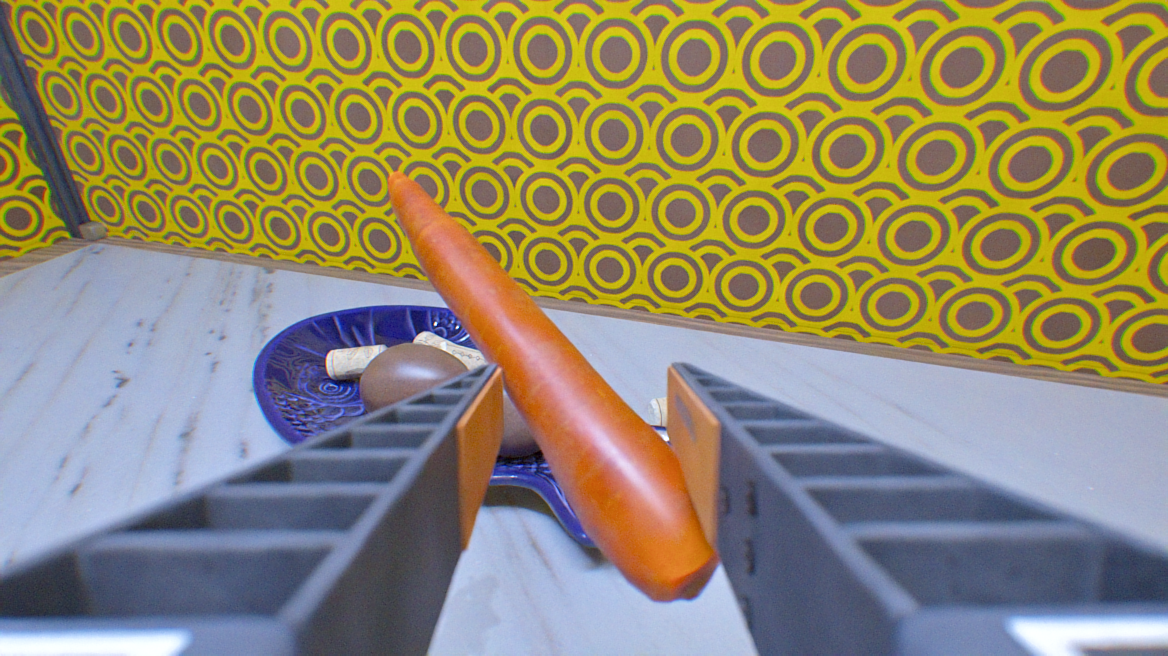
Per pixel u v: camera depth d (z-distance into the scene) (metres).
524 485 0.351
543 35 0.506
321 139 0.615
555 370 0.151
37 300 0.612
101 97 0.669
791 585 0.069
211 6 0.579
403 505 0.072
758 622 0.082
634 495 0.131
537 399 0.150
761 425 0.100
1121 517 0.371
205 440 0.427
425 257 0.188
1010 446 0.428
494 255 0.622
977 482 0.073
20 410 0.455
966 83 0.439
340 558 0.055
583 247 0.589
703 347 0.543
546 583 0.327
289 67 0.587
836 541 0.058
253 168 0.656
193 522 0.071
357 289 0.640
